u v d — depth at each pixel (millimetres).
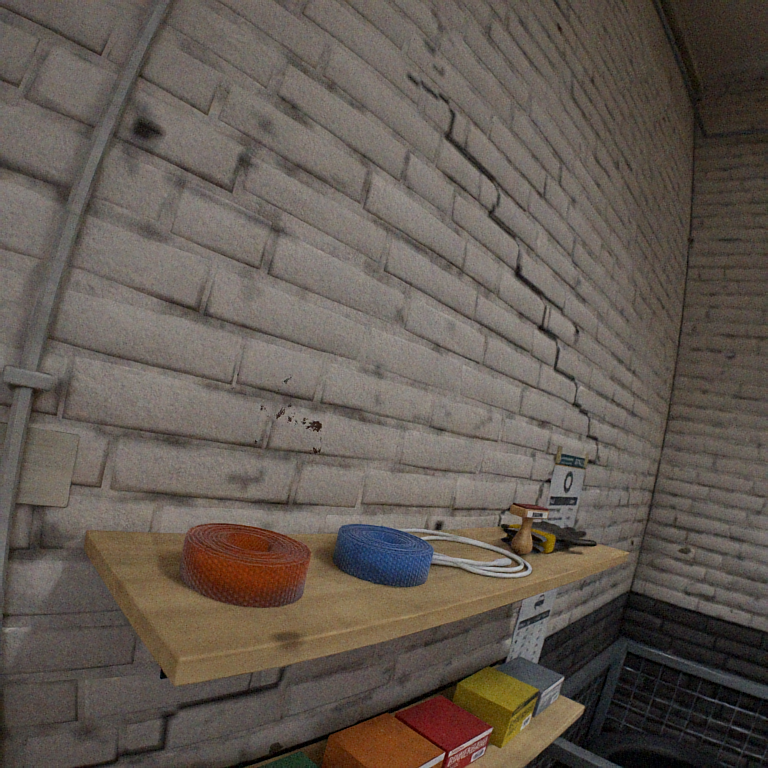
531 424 983
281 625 321
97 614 411
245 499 521
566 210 1007
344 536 482
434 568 549
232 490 507
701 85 1962
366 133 582
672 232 1711
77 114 350
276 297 520
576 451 1172
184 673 247
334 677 650
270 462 538
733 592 1576
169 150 412
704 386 1813
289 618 335
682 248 1854
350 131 563
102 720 413
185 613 300
